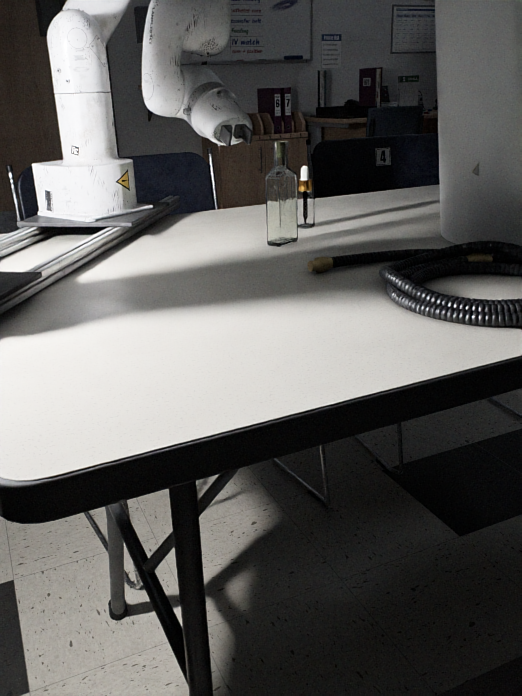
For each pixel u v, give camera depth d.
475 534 1.456
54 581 1.361
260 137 4.256
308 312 0.617
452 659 1.144
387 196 1.232
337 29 4.589
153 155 1.637
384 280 0.709
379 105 4.300
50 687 1.118
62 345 0.558
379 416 0.456
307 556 1.407
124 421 0.425
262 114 4.391
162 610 0.812
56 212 0.989
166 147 4.362
